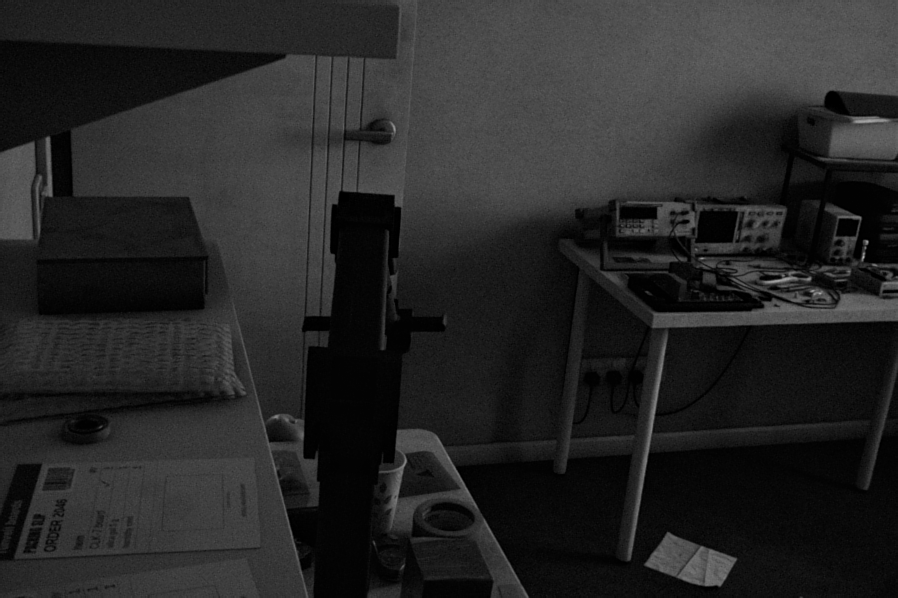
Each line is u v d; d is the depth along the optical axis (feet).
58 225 3.174
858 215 9.999
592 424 10.784
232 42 1.104
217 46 1.101
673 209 9.004
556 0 9.131
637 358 10.538
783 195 10.292
